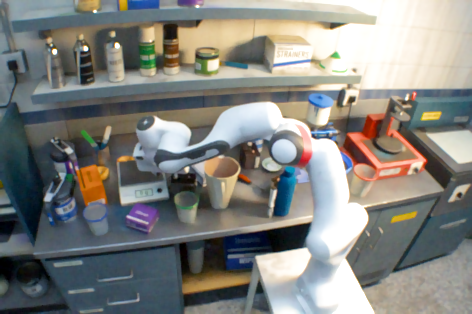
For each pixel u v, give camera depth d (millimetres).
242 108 990
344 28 1528
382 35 1598
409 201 1513
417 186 1563
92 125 1525
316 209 994
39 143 1504
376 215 1526
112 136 1569
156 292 1468
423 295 2046
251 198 1438
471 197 1815
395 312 1948
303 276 1175
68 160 1411
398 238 1742
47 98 1166
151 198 1367
